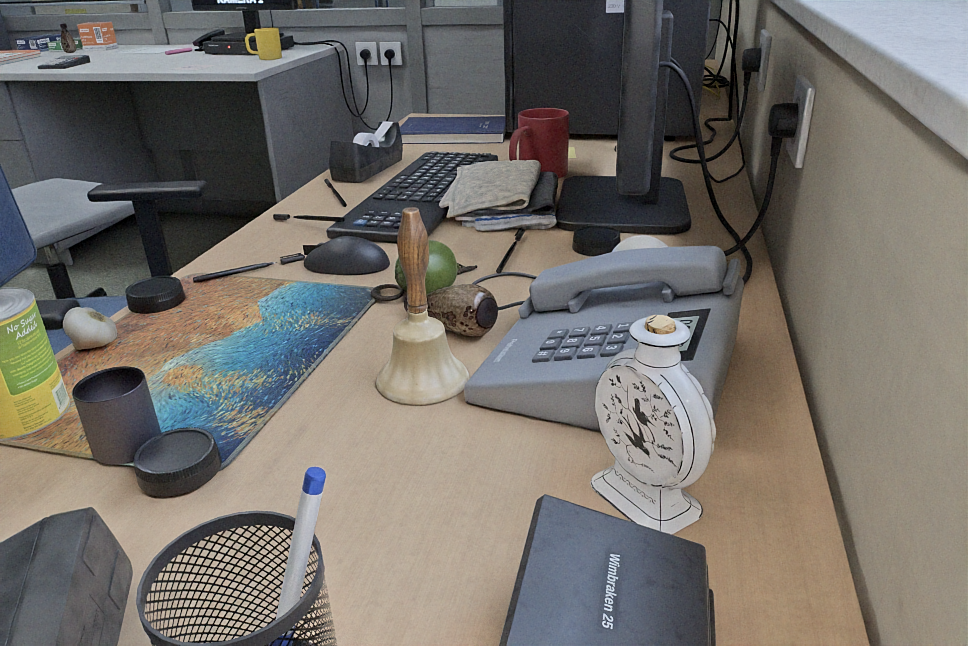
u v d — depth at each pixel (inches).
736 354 27.00
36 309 23.52
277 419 24.27
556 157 46.34
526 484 21.00
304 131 104.06
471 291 27.76
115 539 17.70
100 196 57.88
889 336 18.19
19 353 22.82
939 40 18.48
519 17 52.47
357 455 22.44
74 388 21.88
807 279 28.58
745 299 30.96
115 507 20.69
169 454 21.45
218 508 20.52
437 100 115.74
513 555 18.61
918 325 16.27
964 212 14.27
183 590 14.35
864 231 21.17
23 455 22.97
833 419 22.93
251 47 104.45
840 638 16.11
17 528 20.05
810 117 30.27
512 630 13.18
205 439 22.05
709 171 47.42
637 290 27.45
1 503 20.98
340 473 21.70
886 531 17.23
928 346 15.58
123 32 122.58
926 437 15.28
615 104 53.70
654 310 25.31
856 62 19.55
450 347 28.16
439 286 31.19
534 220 38.85
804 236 29.85
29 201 84.06
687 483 18.39
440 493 20.78
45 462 22.62
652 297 26.41
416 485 21.12
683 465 17.81
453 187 41.21
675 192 42.21
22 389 23.17
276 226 40.86
